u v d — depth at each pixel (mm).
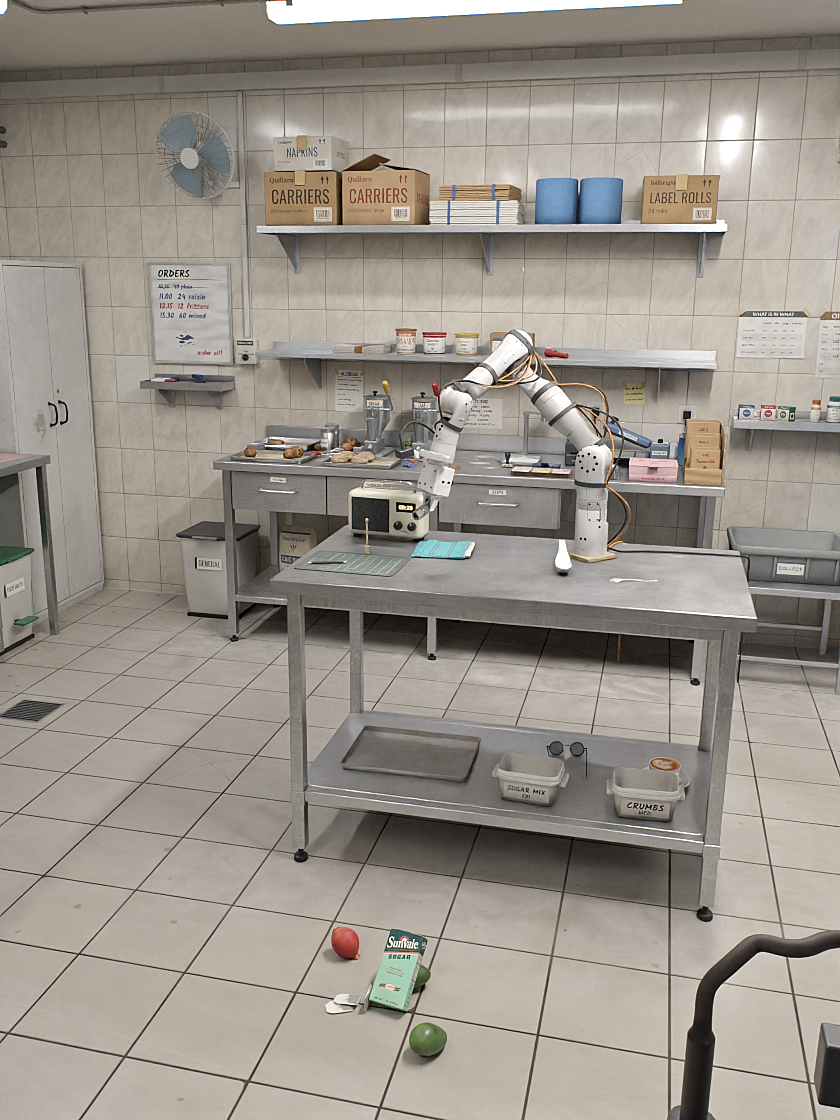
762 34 4305
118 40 4528
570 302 4840
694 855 3134
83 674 4535
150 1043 2330
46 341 5079
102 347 5472
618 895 2921
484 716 4133
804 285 4581
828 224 4498
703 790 3035
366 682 4478
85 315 5450
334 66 4830
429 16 4075
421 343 5057
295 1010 2441
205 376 5367
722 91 4468
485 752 3270
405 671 4610
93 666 4632
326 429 4931
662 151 4584
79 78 5138
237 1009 2443
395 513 3231
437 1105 2162
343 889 2935
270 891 2922
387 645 4945
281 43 4552
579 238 4759
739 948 1136
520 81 4652
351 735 3384
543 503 4420
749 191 4541
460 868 3047
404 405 5156
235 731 3970
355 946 2615
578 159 4676
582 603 2632
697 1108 1176
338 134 4903
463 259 4909
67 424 5310
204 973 2570
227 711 4156
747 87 4441
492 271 4885
